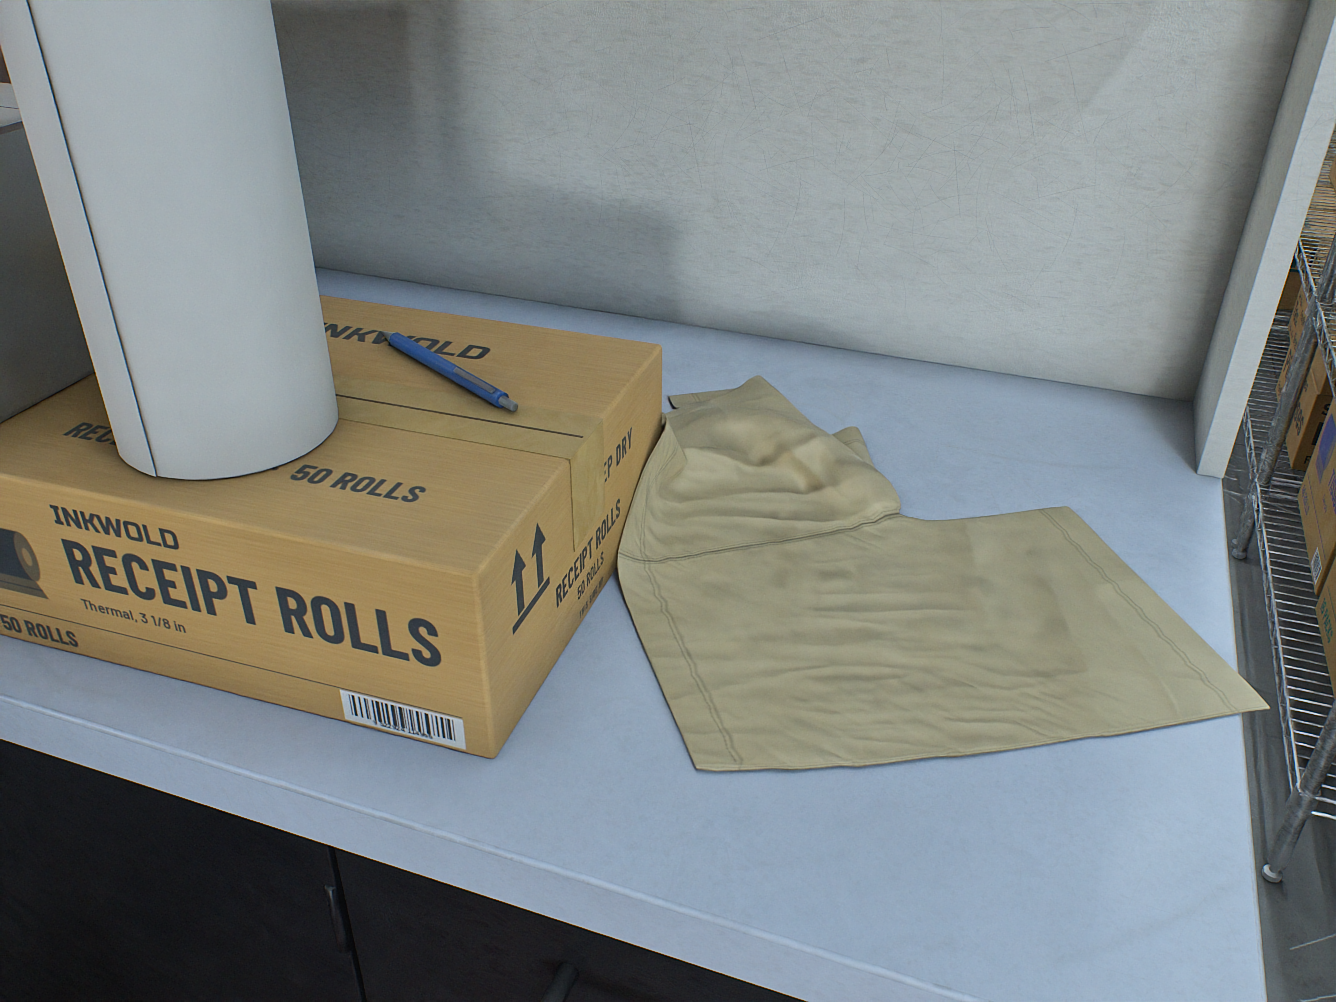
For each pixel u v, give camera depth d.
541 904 0.540
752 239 0.989
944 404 0.921
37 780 0.693
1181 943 0.493
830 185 0.941
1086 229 0.888
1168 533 0.764
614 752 0.587
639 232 1.023
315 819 0.572
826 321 1.003
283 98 0.543
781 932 0.496
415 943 0.635
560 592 0.629
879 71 0.883
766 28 0.896
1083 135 0.855
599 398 0.667
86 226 0.513
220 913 0.696
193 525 0.561
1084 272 0.905
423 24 0.995
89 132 0.490
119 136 0.491
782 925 0.499
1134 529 0.768
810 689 0.625
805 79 0.905
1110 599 0.698
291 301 0.569
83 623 0.631
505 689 0.576
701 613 0.681
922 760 0.584
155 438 0.572
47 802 0.702
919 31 0.859
